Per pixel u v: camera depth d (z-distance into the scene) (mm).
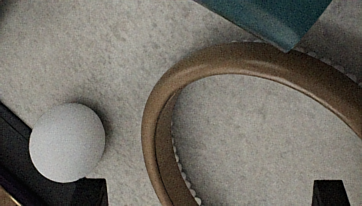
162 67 309
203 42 286
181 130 327
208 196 344
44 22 341
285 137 290
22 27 354
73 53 341
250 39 271
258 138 300
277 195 314
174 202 329
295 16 189
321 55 255
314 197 89
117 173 380
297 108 277
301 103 274
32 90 382
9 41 368
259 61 245
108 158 376
